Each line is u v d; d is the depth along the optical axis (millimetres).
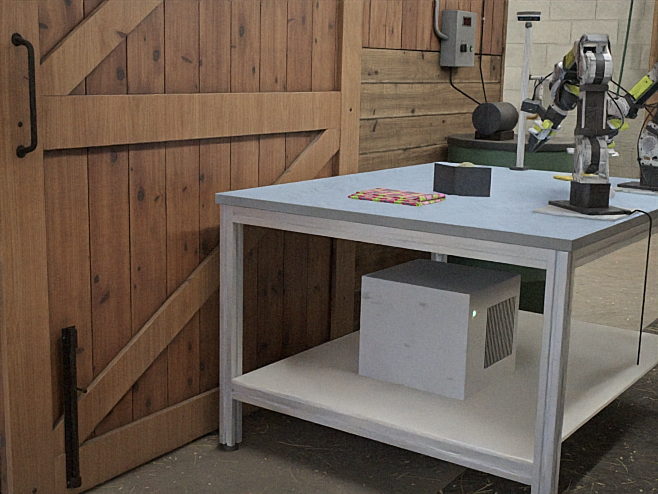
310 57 3198
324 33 3250
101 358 2554
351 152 3455
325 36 3257
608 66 2453
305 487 2630
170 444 2807
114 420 2626
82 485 2524
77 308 2458
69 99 2320
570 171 3908
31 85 2155
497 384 2816
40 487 2401
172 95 2624
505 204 2647
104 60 2428
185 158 2735
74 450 2461
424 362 2729
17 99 2191
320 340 3482
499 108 3952
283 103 3065
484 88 4460
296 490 2610
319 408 2625
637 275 5511
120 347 2610
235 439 2877
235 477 2683
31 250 2281
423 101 4031
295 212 2561
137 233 2609
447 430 2447
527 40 3480
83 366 2502
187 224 2779
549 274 2167
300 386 2755
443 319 2671
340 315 3537
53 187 2341
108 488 2594
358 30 3390
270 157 3080
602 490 2658
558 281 2169
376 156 3759
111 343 2578
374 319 2810
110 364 2573
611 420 3196
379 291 2785
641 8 7566
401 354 2772
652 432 3098
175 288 2770
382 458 2838
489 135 4001
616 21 7691
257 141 3011
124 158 2531
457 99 4306
